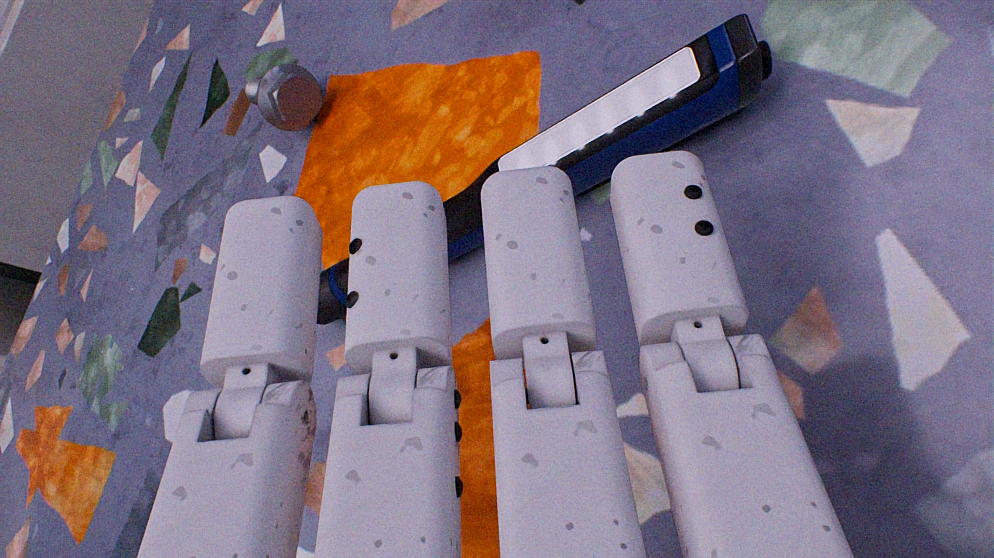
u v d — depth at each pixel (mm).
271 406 92
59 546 343
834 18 181
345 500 81
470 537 206
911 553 143
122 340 358
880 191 164
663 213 103
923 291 153
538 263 101
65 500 351
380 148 276
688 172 107
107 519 324
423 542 77
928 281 153
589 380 89
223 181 340
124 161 412
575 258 102
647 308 97
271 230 109
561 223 104
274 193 311
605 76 220
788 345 167
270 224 109
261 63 347
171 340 331
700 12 205
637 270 101
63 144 533
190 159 365
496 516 202
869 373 156
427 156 259
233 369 99
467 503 209
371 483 82
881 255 160
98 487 336
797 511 74
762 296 174
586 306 98
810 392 162
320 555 77
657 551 173
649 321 96
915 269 155
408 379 94
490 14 258
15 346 437
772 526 74
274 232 109
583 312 97
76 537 336
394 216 108
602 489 79
